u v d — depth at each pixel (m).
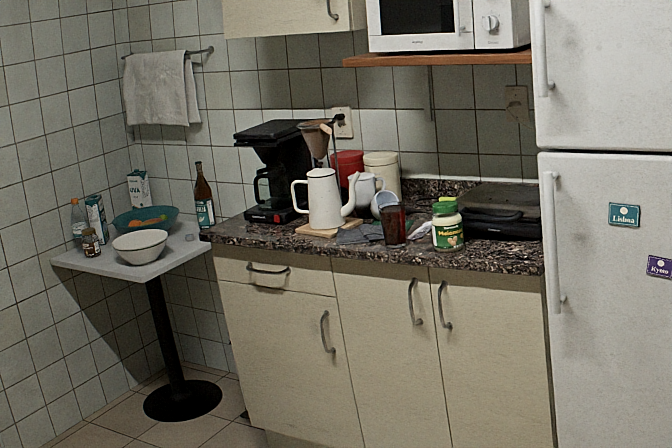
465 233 2.367
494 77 2.625
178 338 3.363
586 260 1.894
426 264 2.189
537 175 2.663
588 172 1.842
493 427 2.306
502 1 2.152
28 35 2.559
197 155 3.062
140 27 3.012
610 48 1.762
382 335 2.336
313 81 2.819
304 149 2.594
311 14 2.380
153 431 2.770
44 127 2.662
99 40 2.925
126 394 3.037
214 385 3.163
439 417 2.353
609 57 1.768
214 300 3.224
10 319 2.490
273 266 2.396
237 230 2.438
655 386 1.925
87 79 2.874
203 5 2.889
